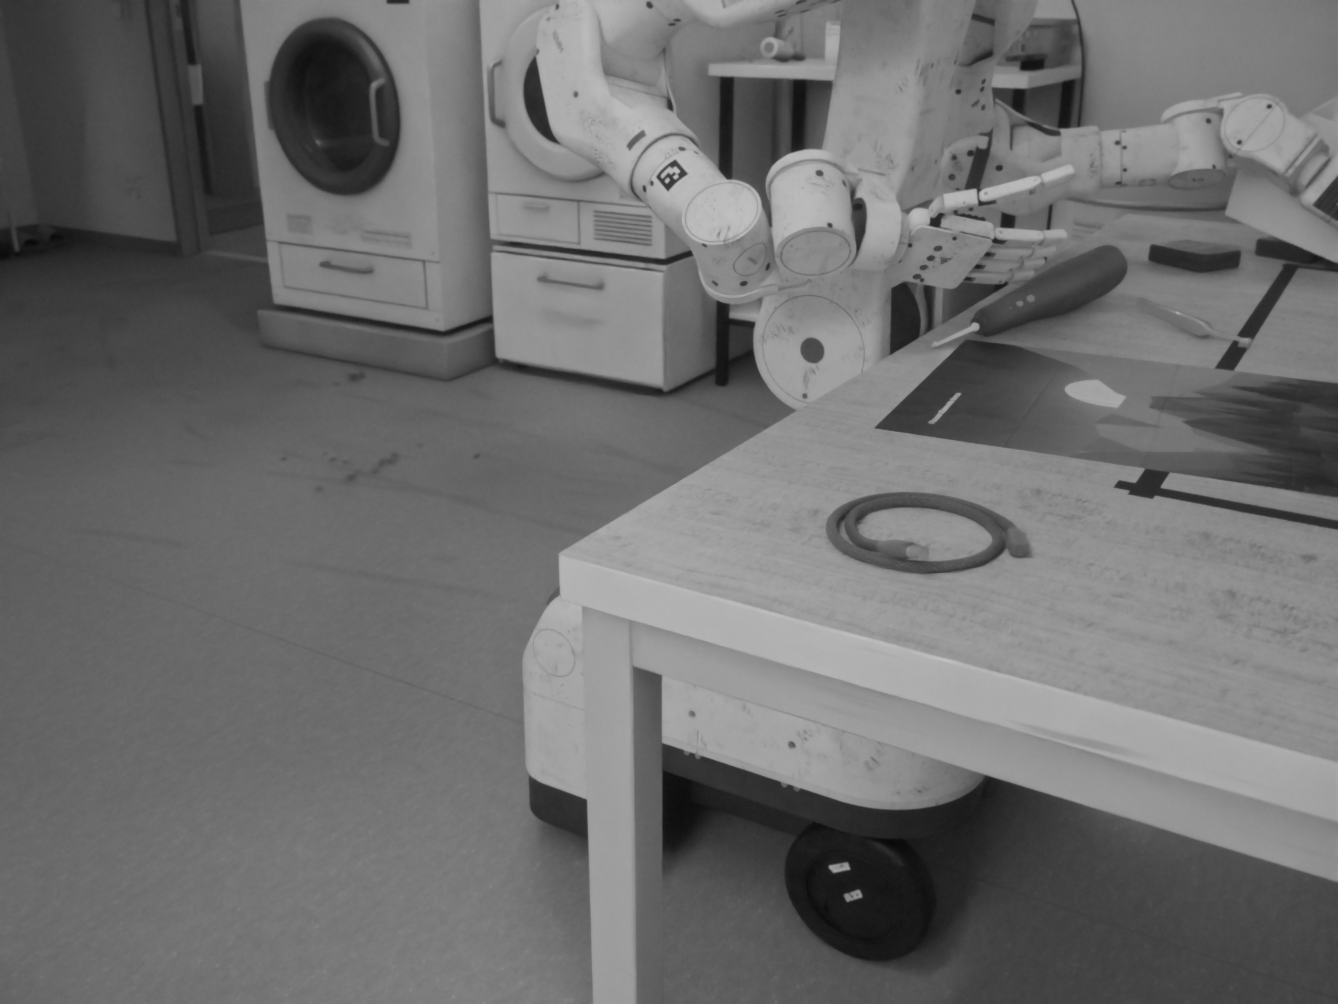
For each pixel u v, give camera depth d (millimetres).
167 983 1465
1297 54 3112
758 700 773
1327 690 650
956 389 1142
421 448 3194
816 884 1497
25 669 2148
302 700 2058
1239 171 1730
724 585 766
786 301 1412
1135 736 639
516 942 1533
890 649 699
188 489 2932
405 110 3538
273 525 2734
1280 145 1540
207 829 1738
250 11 3717
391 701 2056
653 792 884
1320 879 1636
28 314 4543
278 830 1737
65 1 5392
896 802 1395
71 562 2555
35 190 5930
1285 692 648
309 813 1774
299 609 2362
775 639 739
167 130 5325
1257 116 1558
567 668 1567
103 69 5406
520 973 1484
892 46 1306
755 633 745
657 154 1232
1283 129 1540
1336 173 1541
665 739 1520
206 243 5617
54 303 4703
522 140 3484
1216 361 1233
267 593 2425
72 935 1538
